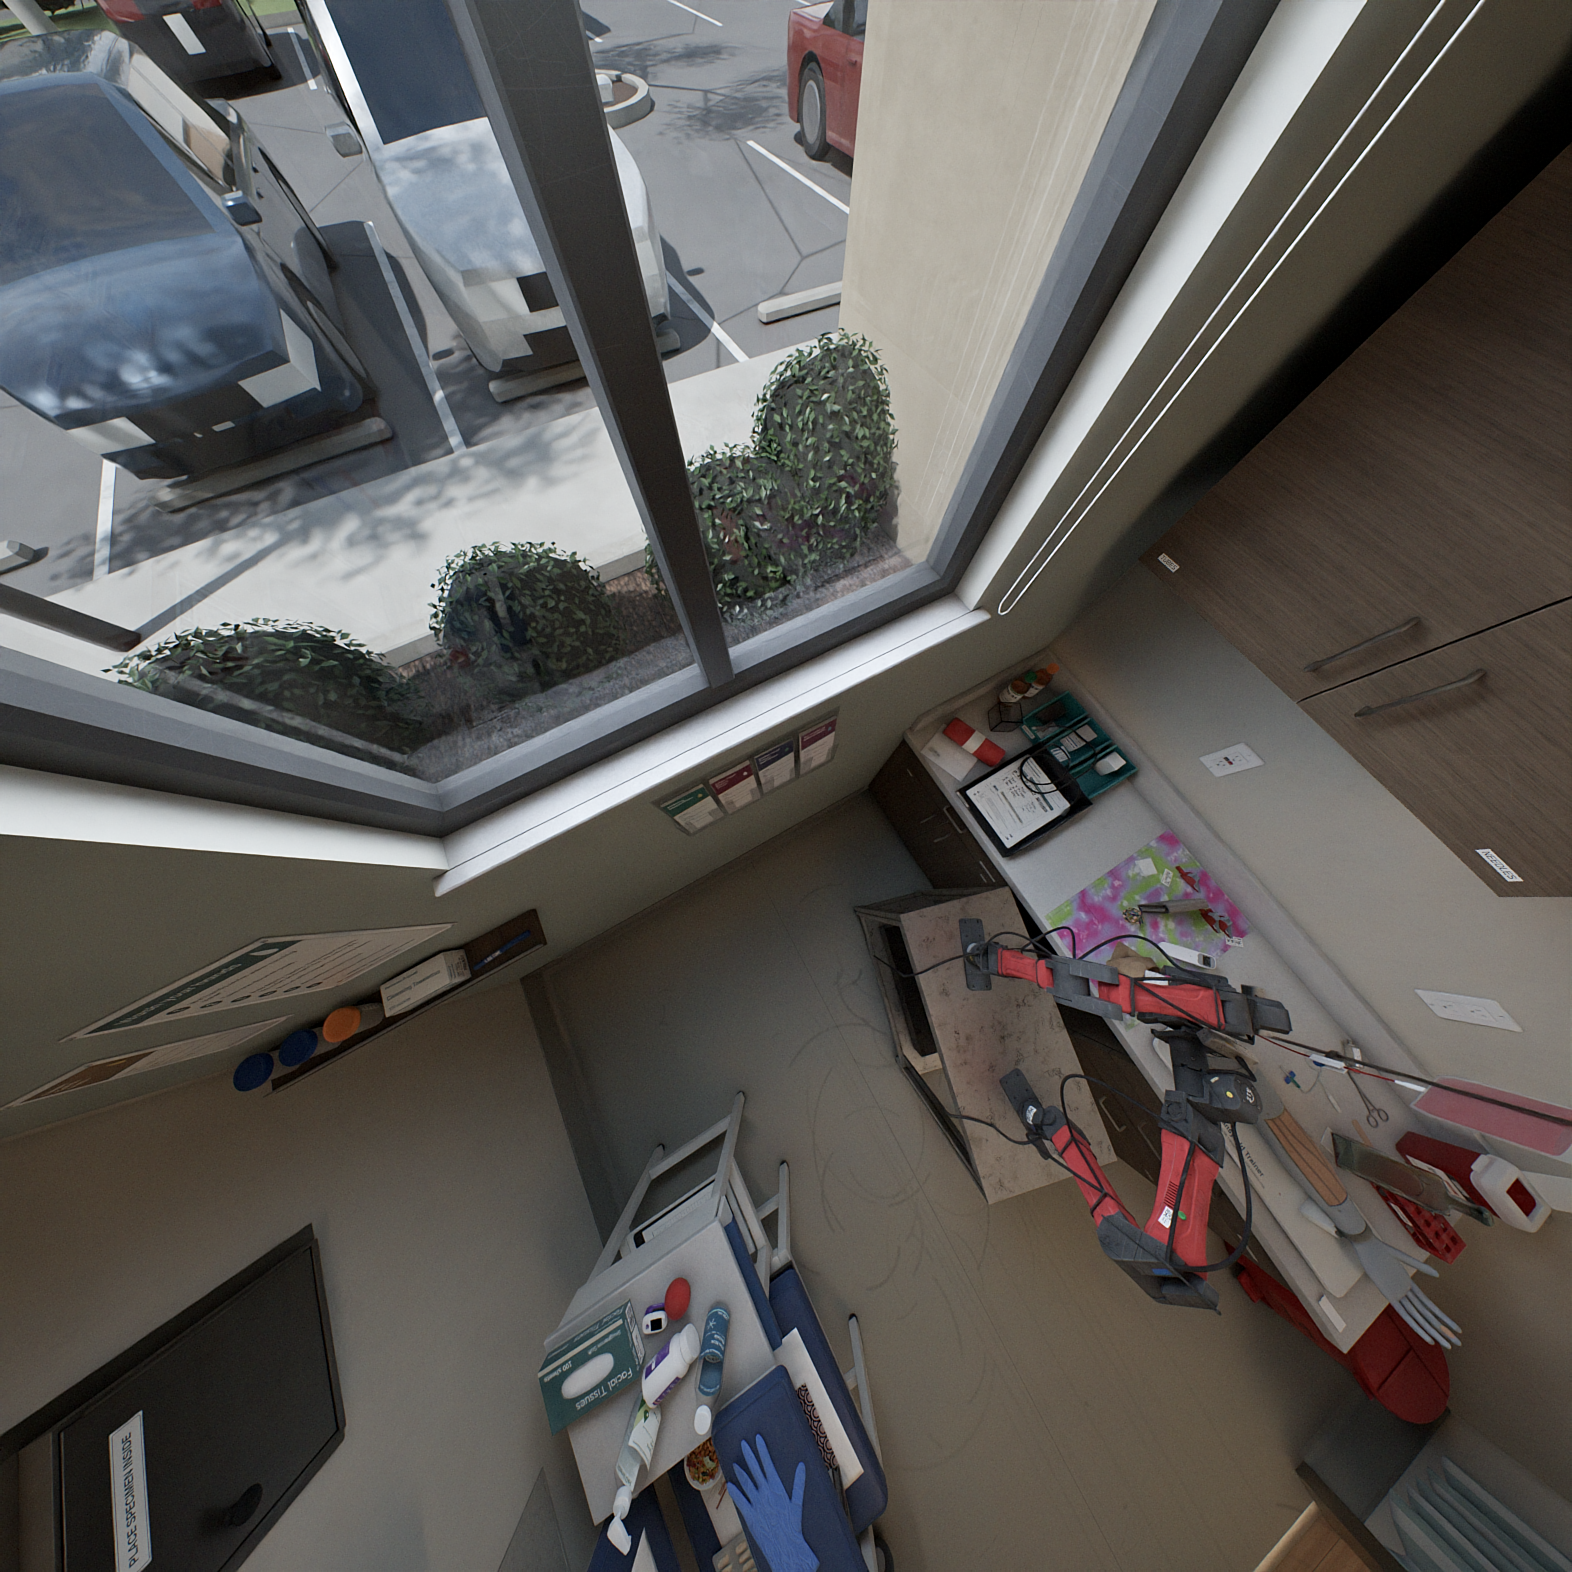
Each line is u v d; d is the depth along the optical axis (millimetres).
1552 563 391
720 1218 1012
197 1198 684
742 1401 841
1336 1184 839
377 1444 728
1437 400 405
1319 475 498
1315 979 1052
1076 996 730
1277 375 532
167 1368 559
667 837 986
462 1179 1104
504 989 1597
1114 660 1156
